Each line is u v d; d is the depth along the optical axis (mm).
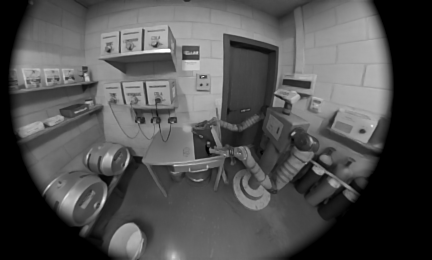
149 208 481
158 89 576
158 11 708
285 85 966
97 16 561
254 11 866
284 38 942
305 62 709
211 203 595
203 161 551
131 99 525
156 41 489
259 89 1243
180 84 905
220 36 872
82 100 608
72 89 496
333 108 424
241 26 886
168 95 595
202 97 974
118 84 514
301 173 539
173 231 322
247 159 367
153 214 434
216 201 614
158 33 501
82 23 501
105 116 806
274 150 503
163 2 692
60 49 346
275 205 438
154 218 401
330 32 387
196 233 321
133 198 533
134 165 909
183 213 489
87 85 623
